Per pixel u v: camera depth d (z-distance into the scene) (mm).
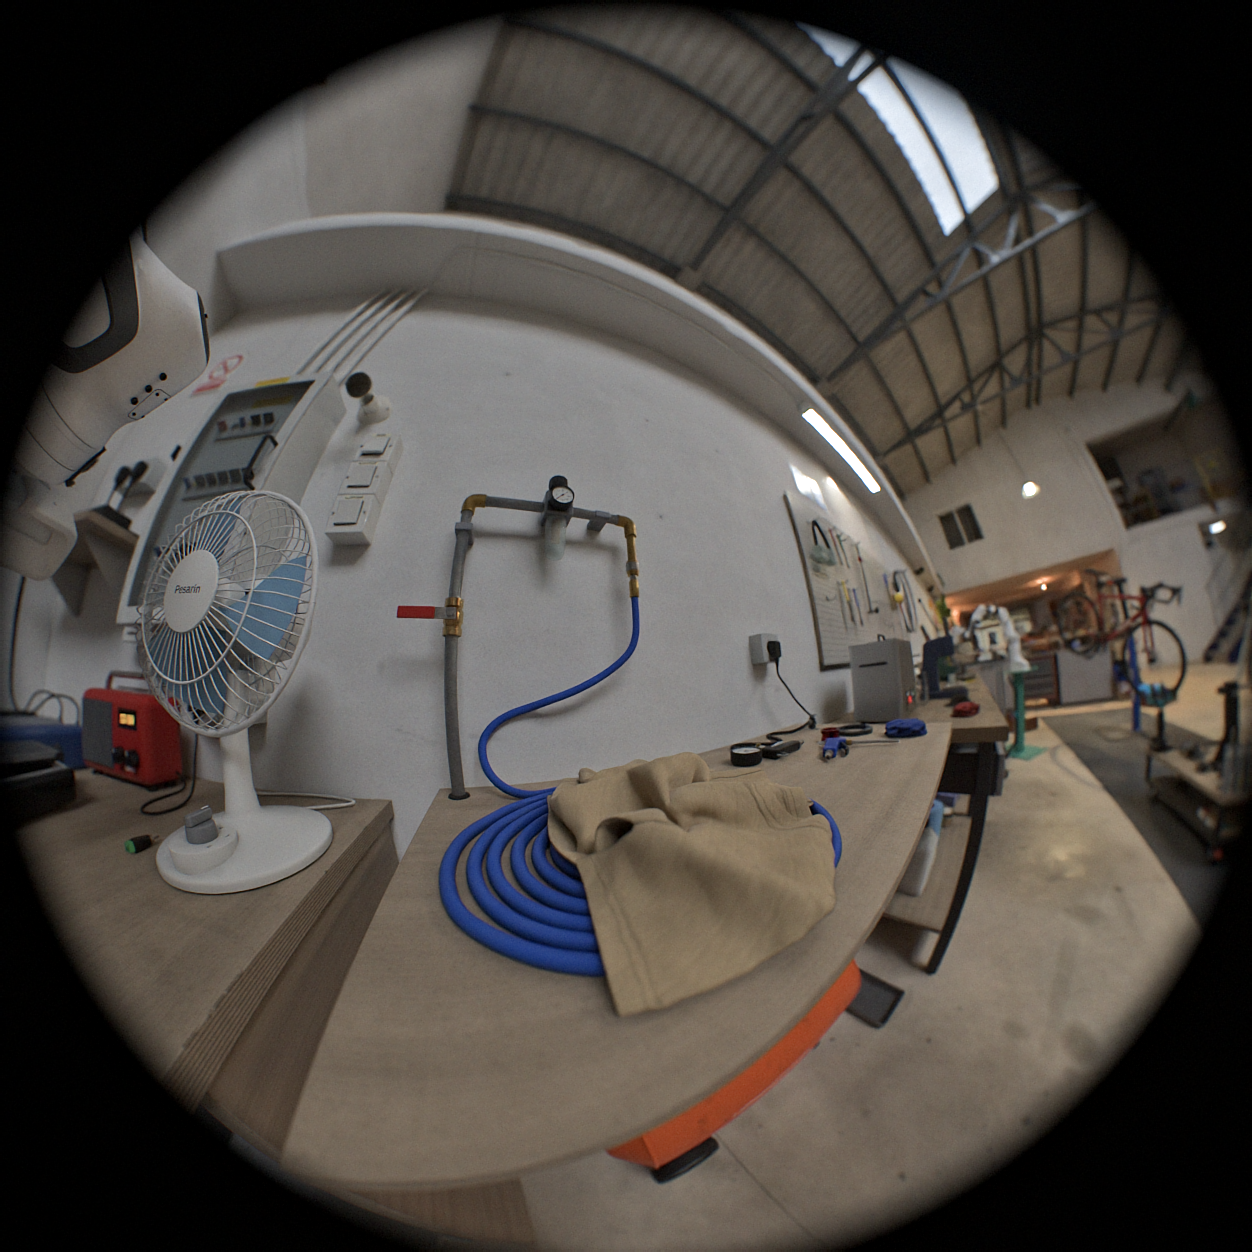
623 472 646
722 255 1285
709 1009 63
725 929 103
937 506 4309
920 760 276
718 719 646
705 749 616
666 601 632
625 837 163
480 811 306
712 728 634
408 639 389
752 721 699
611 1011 66
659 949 95
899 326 1329
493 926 119
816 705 867
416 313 413
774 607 823
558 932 111
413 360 416
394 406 395
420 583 409
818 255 1023
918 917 382
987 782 325
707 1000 68
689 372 952
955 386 1934
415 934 93
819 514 1145
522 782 436
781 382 977
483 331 521
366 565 364
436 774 374
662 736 572
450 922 113
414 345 415
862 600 1234
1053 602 3428
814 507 1189
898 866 117
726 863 129
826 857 142
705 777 293
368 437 332
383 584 377
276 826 122
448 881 143
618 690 546
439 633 416
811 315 1817
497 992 69
